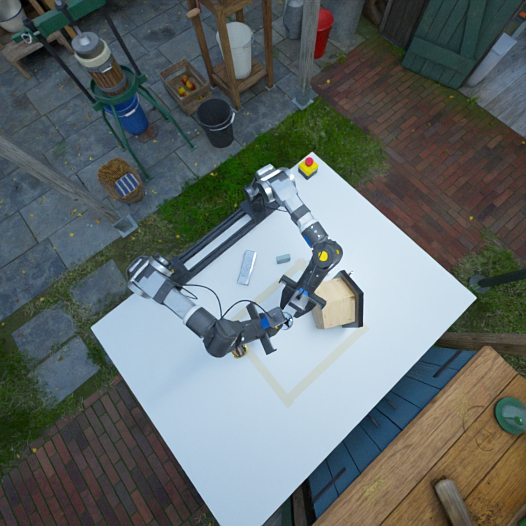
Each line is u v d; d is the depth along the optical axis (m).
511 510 0.711
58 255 1.830
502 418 0.760
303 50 1.713
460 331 1.591
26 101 2.225
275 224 1.044
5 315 1.721
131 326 0.953
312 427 0.845
